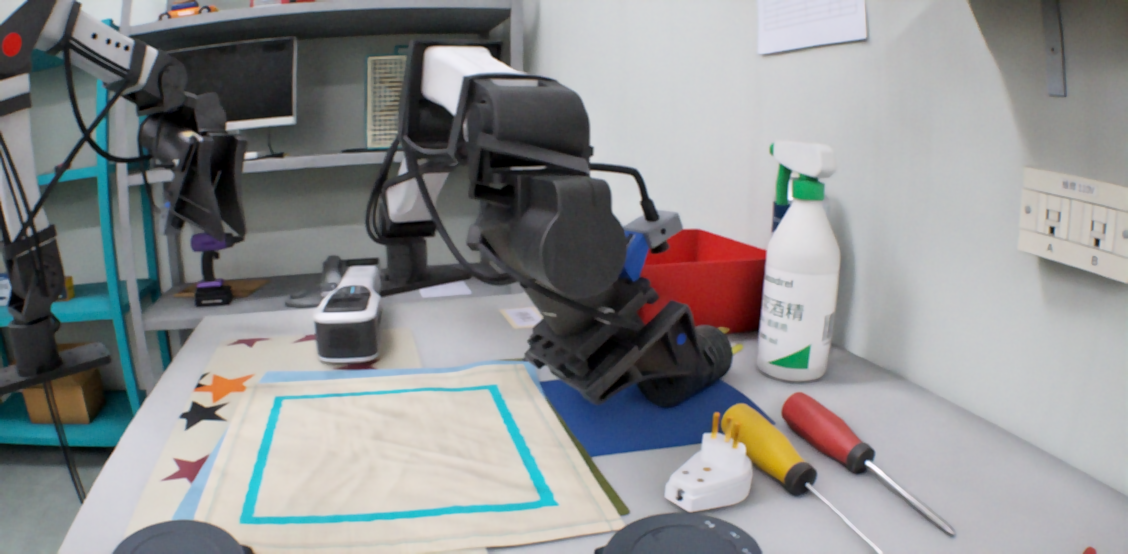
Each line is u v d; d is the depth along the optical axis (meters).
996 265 0.445
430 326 0.747
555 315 0.459
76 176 1.403
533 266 0.378
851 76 0.607
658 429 0.486
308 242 2.101
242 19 1.438
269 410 0.490
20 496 1.346
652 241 0.483
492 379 0.578
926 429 0.450
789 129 0.731
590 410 0.523
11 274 0.489
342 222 2.122
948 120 0.482
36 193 0.485
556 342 0.472
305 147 2.021
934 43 0.478
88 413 1.670
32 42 0.422
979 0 0.408
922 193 0.530
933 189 0.515
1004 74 0.403
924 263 0.536
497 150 0.394
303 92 1.971
